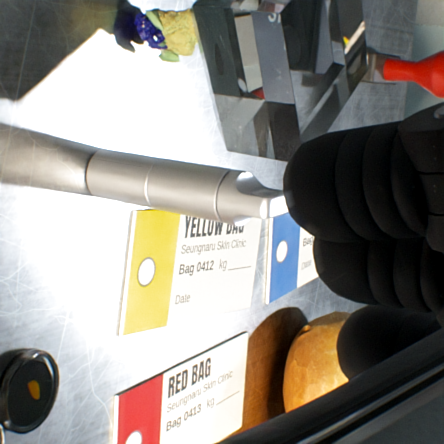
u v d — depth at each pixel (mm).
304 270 529
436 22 1737
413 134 120
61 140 336
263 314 499
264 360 510
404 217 126
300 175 134
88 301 366
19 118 316
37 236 334
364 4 542
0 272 321
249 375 497
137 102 371
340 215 132
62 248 347
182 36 350
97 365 378
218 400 468
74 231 351
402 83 616
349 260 160
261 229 480
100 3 342
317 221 134
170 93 390
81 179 350
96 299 370
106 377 385
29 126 321
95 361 377
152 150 386
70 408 368
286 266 508
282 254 501
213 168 328
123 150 369
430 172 120
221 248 444
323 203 132
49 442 360
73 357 364
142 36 359
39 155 328
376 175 126
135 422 406
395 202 125
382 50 577
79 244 355
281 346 525
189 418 446
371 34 558
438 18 1733
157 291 403
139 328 396
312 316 555
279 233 494
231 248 452
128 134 370
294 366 513
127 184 340
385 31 576
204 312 441
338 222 132
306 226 137
